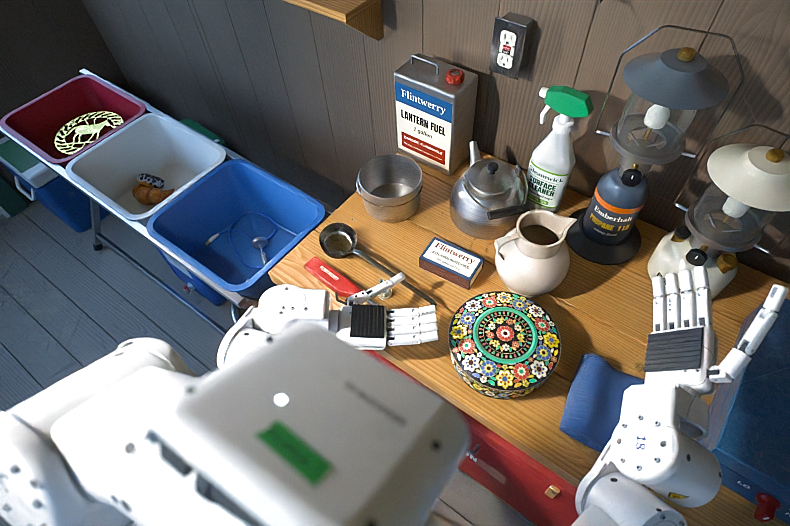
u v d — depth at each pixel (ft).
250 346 2.441
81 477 1.099
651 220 3.619
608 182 3.062
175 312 6.470
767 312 1.825
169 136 5.343
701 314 2.059
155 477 1.004
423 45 3.808
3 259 7.141
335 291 3.285
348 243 3.553
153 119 5.252
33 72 6.997
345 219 3.715
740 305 3.132
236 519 0.945
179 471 0.739
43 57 7.009
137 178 5.189
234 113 6.543
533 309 2.916
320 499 0.603
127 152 5.208
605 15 2.841
